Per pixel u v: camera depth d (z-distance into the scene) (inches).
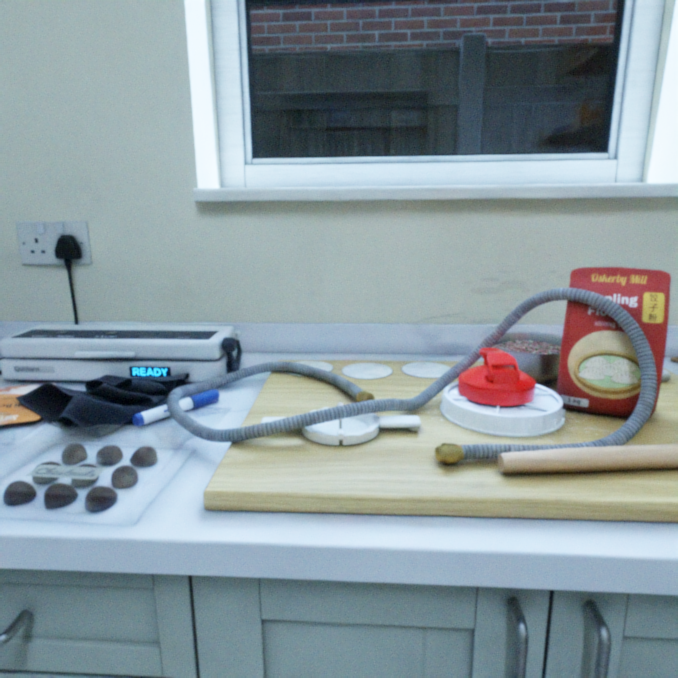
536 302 28.43
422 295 42.01
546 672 21.08
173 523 20.40
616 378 26.86
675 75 40.11
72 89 40.07
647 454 21.94
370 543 19.10
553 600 20.28
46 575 21.59
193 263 42.64
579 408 28.03
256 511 21.05
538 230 40.23
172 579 21.21
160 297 43.51
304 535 19.58
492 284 41.43
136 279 43.28
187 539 19.44
